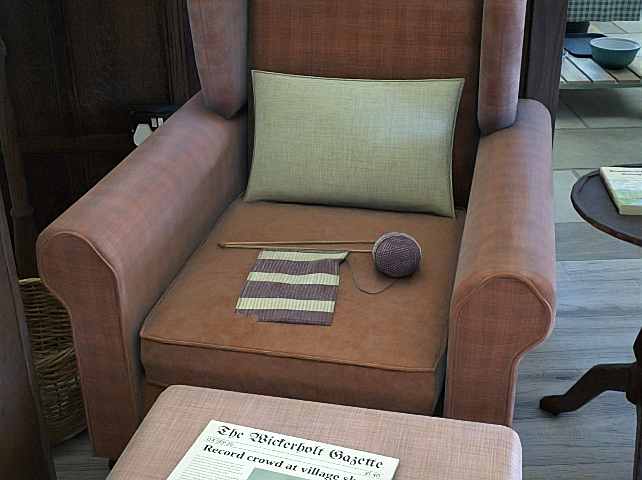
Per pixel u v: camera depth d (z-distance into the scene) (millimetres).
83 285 1482
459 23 1868
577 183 1704
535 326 1327
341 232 1809
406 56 1913
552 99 2393
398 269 1604
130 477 1237
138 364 1563
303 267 1675
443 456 1269
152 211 1594
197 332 1508
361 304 1559
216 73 1899
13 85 2342
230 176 1990
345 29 1925
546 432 1937
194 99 2044
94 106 2379
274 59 1979
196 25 1833
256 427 1334
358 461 1252
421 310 1550
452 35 1879
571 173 3240
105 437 1630
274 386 1483
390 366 1416
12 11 2255
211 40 1848
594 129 3657
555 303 1312
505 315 1330
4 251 1397
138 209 1563
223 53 1876
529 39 2325
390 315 1530
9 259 1414
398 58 1918
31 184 2473
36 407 1538
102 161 2452
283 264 1685
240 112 2062
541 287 1298
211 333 1504
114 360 1541
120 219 1509
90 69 2332
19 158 2170
